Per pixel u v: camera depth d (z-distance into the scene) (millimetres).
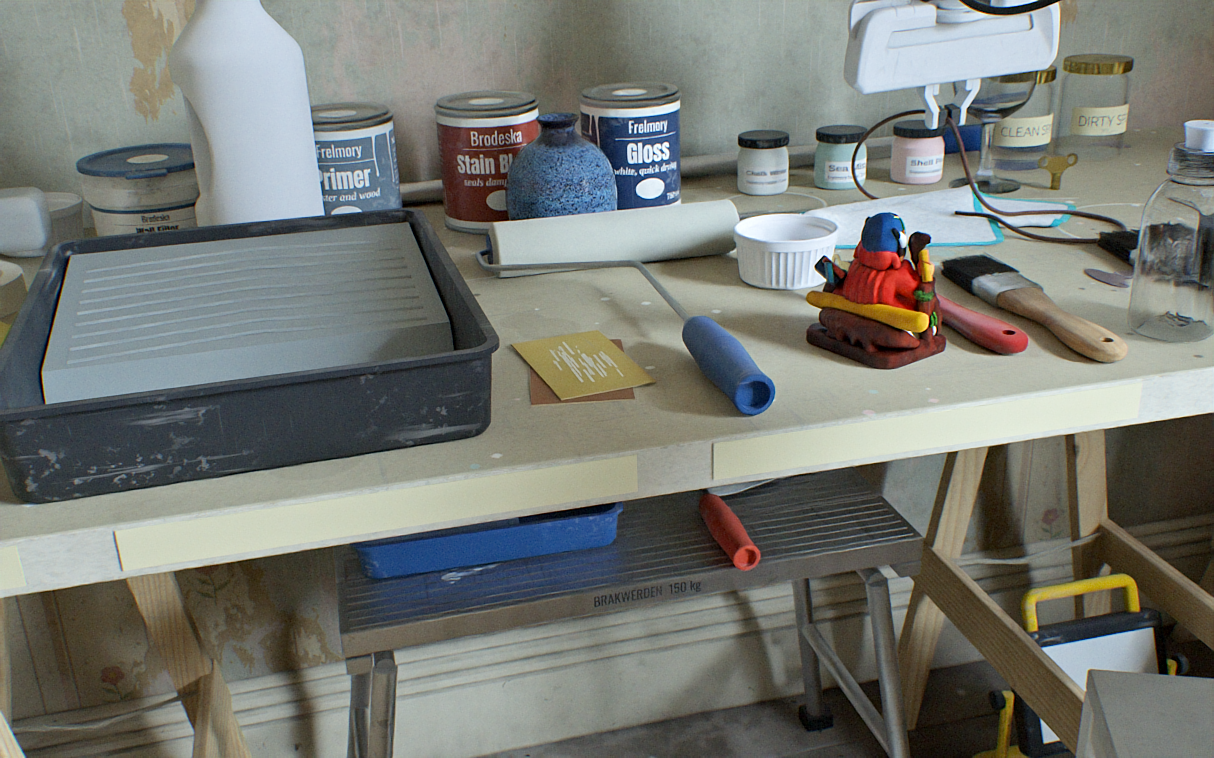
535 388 842
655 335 935
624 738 1716
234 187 1039
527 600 1192
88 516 696
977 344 884
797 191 1336
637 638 1687
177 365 840
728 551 1231
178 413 707
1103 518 1654
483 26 1348
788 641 1744
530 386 849
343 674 1600
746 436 766
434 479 724
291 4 1293
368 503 718
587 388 836
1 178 1287
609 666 1683
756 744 1694
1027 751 1491
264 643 1564
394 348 875
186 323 886
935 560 1590
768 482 1403
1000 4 1111
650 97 1200
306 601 1556
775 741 1699
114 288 942
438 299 921
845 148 1312
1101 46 1541
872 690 1796
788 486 1392
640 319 970
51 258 958
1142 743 735
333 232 1046
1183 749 729
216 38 1004
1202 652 1856
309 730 1602
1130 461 1802
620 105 1197
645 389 836
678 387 838
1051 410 815
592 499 755
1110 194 1267
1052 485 1784
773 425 774
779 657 1750
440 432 760
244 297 926
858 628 1766
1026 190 1296
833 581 1740
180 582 1504
